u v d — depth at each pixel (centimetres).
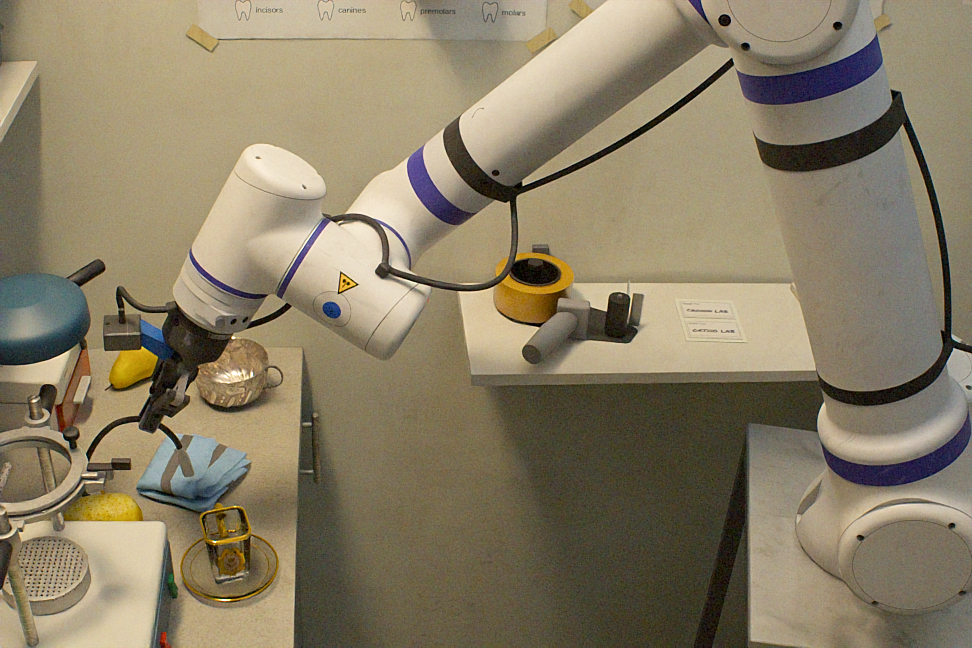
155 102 163.0
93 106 162.3
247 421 171.7
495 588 221.1
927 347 113.9
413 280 128.8
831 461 123.2
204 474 159.3
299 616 209.9
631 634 232.0
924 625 141.1
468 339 170.4
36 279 134.6
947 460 117.6
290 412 174.0
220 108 164.5
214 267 129.0
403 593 219.7
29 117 162.1
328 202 174.2
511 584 220.9
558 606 225.4
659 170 176.3
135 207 171.6
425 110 167.7
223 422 171.2
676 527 216.8
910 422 116.3
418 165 135.8
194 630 139.1
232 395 170.4
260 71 162.1
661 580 224.2
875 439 117.9
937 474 117.8
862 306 110.7
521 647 231.0
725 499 214.2
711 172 177.2
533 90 126.3
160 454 161.1
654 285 185.0
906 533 119.9
